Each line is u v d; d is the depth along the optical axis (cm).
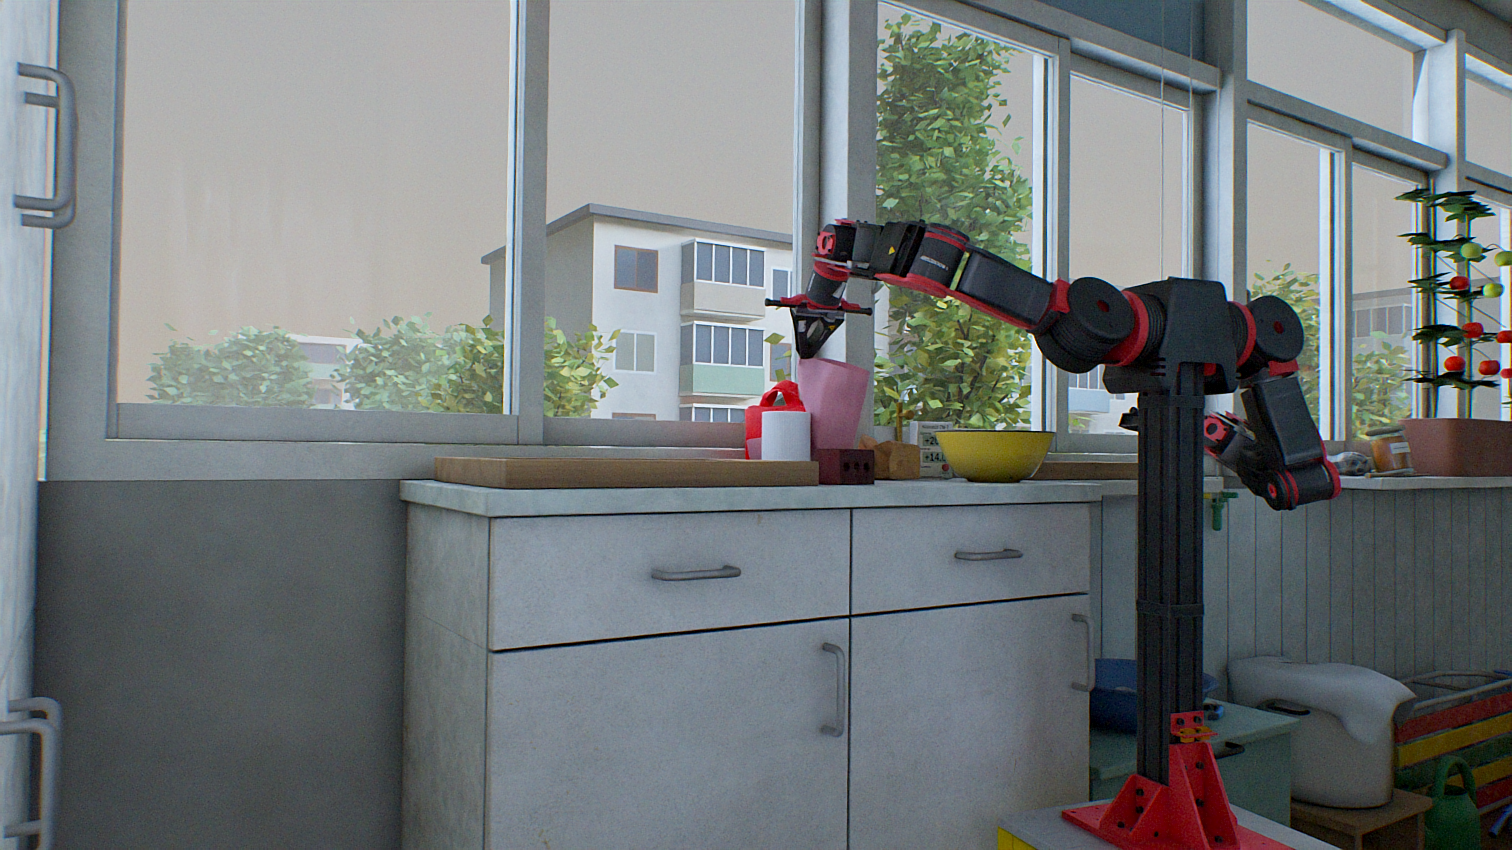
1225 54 250.9
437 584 128.2
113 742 122.8
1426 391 319.5
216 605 129.0
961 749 147.9
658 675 120.8
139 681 124.3
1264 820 144.6
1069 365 133.7
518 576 111.5
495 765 109.9
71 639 120.6
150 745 124.9
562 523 114.4
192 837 127.2
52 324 119.9
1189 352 134.4
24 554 101.3
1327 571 273.5
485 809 111.2
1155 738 137.5
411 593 139.0
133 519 124.2
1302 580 266.6
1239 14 250.5
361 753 138.4
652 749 120.3
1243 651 251.4
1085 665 163.1
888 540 140.7
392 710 140.7
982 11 207.5
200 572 128.1
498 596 110.3
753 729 128.1
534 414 153.8
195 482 127.9
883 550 140.2
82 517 121.3
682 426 172.7
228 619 129.7
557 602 114.0
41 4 104.4
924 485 145.5
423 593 133.8
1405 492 297.7
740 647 127.2
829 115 187.2
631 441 167.4
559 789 113.8
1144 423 140.8
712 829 124.7
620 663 118.1
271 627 132.5
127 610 123.7
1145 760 140.1
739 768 126.9
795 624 132.0
